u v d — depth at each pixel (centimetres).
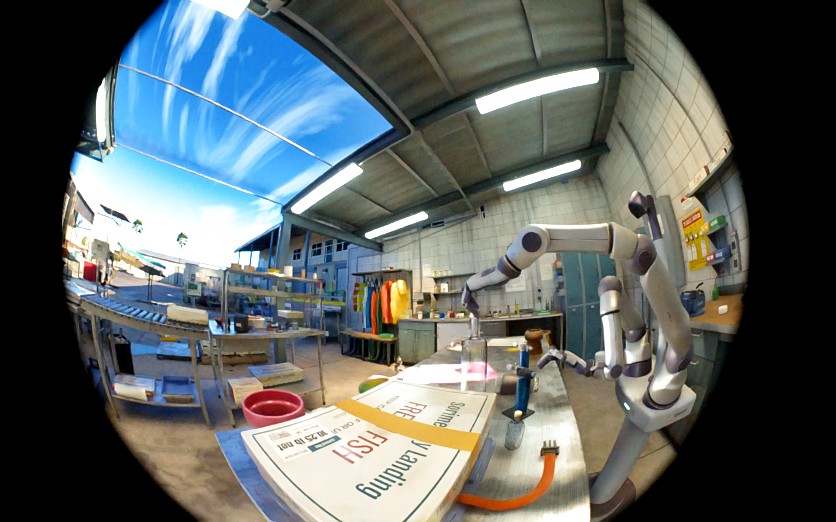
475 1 67.6
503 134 206.1
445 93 156.9
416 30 93.2
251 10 38.5
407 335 333.1
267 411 31.3
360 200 326.1
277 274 162.5
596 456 41.0
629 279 187.0
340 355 376.7
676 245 73.8
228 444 18.5
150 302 390.1
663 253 32.4
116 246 258.9
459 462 15.7
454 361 99.8
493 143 224.3
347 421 26.1
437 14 82.0
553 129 194.0
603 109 141.0
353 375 272.3
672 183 71.3
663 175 83.1
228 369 193.6
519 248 40.6
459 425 24.7
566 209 284.3
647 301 127.5
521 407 39.2
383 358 342.3
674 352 14.6
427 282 401.9
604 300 45.1
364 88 126.3
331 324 525.6
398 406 32.8
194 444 39.7
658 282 20.9
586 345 195.1
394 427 25.2
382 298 388.9
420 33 97.9
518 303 303.7
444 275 365.2
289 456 14.2
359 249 519.6
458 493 14.6
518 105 163.1
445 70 133.3
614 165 186.7
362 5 70.5
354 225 410.0
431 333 311.7
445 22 88.2
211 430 66.3
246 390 112.4
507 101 133.2
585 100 136.9
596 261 212.4
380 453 18.4
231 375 179.5
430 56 114.6
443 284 368.8
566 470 13.3
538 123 185.6
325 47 94.2
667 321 18.1
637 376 33.0
